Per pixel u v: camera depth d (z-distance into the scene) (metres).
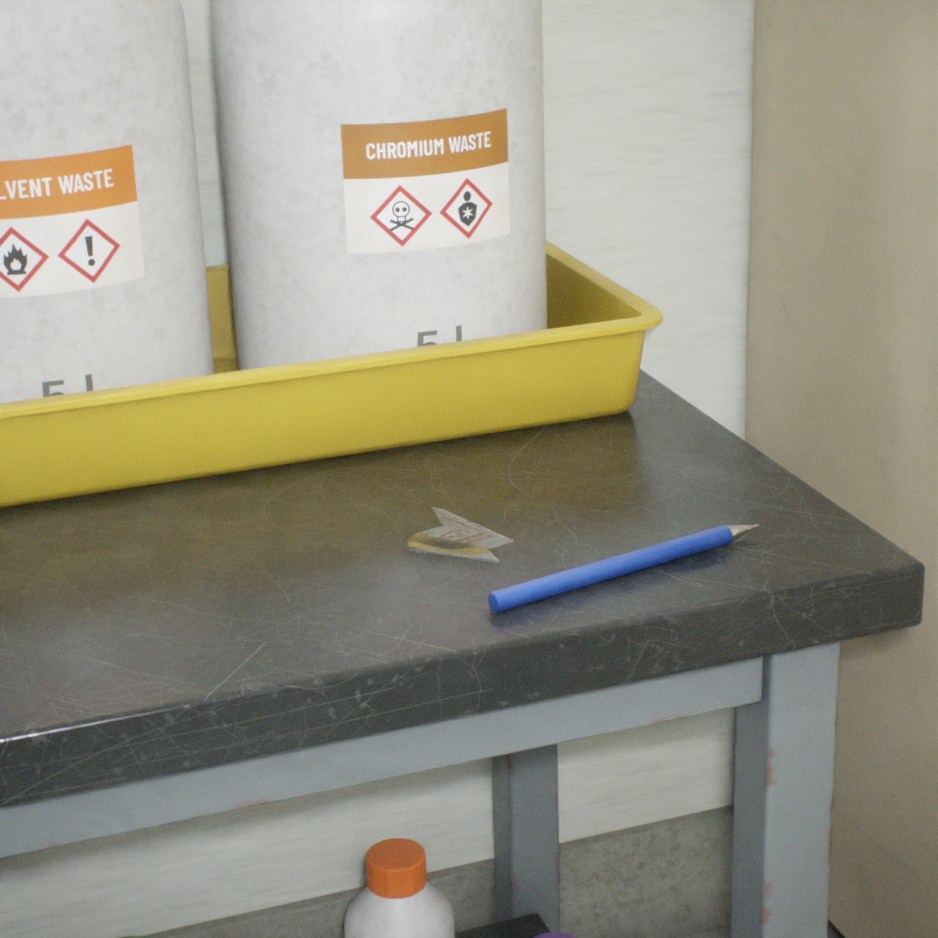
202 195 1.100
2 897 1.210
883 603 0.806
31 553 0.847
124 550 0.847
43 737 0.696
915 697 1.095
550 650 0.758
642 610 0.773
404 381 0.938
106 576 0.821
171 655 0.748
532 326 0.990
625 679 0.775
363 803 1.278
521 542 0.842
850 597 0.799
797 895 0.879
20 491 0.893
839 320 1.114
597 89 1.161
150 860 1.238
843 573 0.801
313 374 0.910
